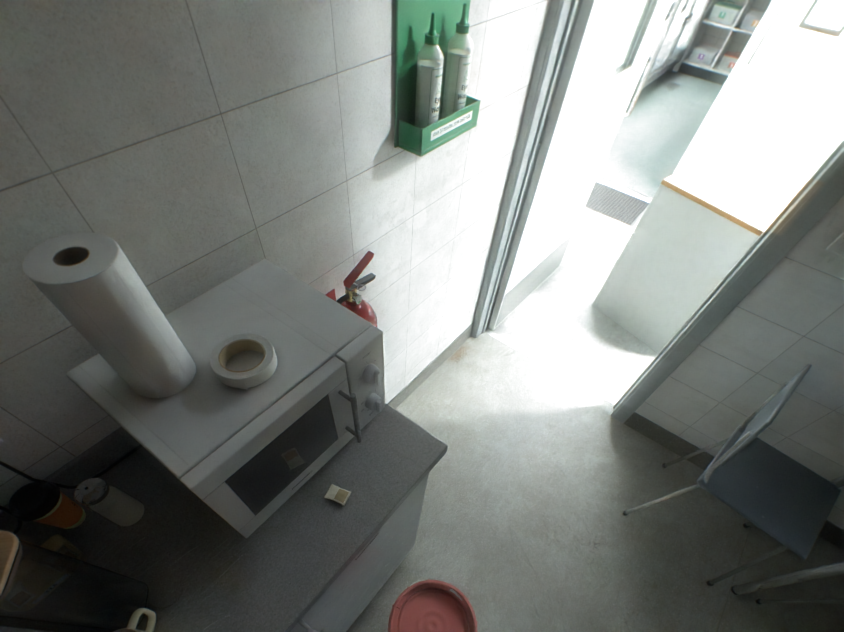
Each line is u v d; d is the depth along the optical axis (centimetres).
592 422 213.6
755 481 147.3
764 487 146.1
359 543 81.0
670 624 162.5
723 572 175.2
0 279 56.3
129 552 77.4
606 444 206.7
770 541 184.1
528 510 184.8
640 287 231.6
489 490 188.9
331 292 114.7
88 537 78.4
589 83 153.2
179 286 77.9
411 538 146.9
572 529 181.3
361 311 111.1
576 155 185.6
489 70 115.5
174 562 76.9
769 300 137.3
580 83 147.4
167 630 70.8
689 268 206.2
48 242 48.2
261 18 63.5
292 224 91.0
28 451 72.8
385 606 159.4
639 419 205.7
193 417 62.5
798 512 140.9
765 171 206.4
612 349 243.4
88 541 78.0
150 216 66.9
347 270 115.7
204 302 75.9
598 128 187.7
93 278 45.8
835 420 149.9
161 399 63.9
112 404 62.8
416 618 135.7
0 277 56.2
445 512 181.8
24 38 46.1
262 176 78.7
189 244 74.8
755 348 150.1
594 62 146.5
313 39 71.7
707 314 151.8
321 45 73.4
